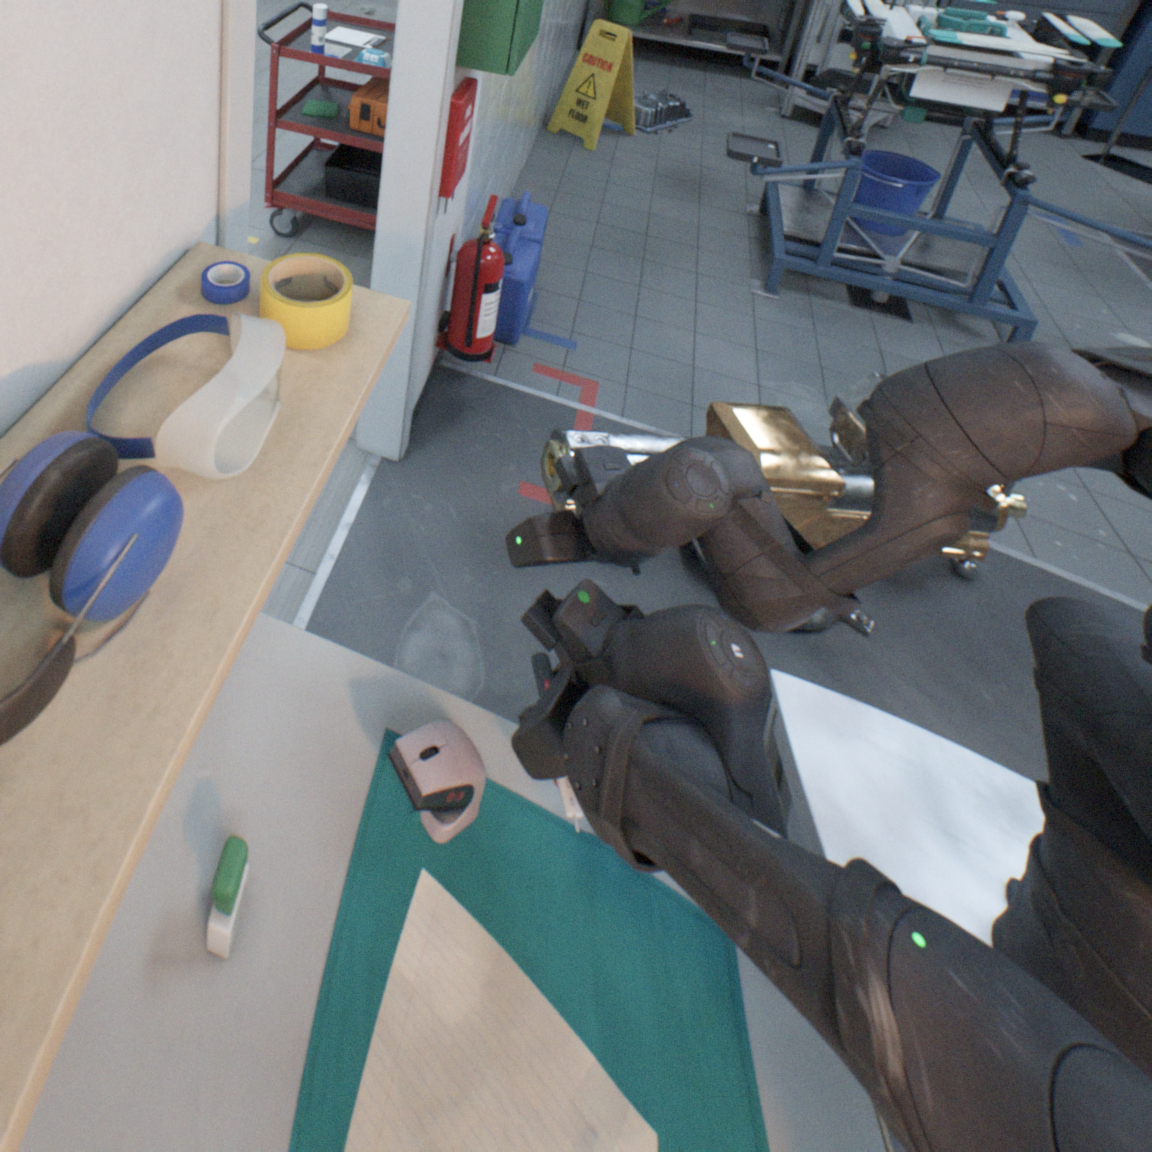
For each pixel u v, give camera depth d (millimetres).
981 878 1215
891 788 1260
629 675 946
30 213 751
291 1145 902
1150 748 968
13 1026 478
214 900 954
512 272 3087
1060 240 4180
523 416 2877
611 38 4651
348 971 967
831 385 3137
